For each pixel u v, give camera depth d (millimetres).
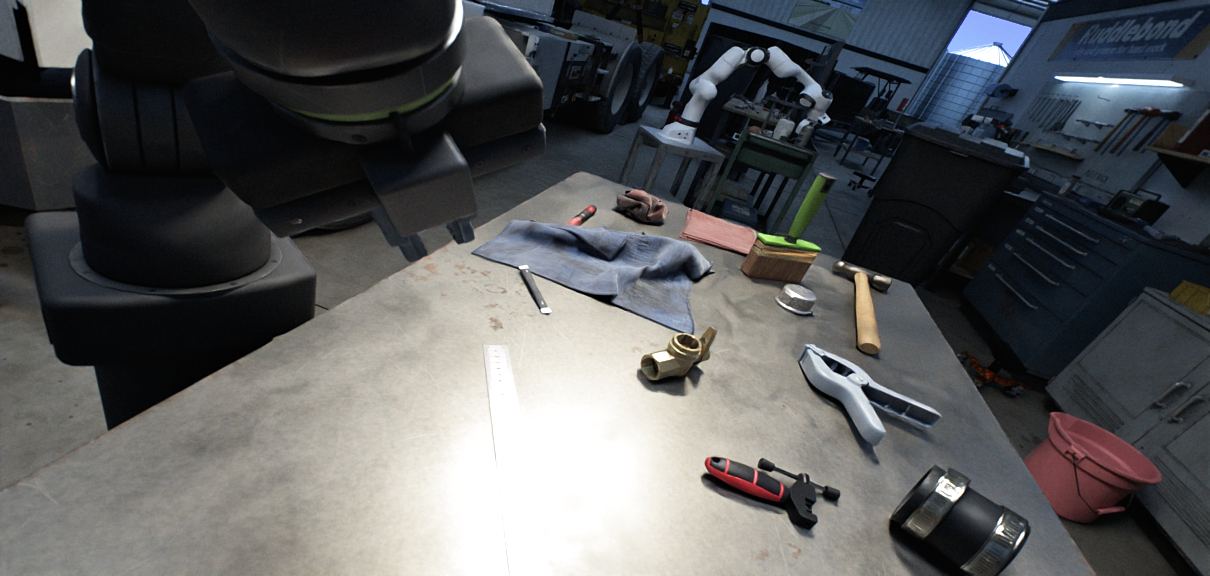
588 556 380
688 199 3940
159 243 492
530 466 437
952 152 2892
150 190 486
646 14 8585
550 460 449
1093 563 1752
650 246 845
